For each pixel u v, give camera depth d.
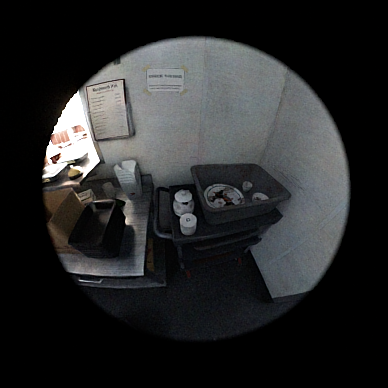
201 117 0.607
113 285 0.702
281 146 0.674
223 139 0.724
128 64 0.355
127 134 0.536
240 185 0.884
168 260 1.143
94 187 0.704
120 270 0.364
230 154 0.809
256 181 0.812
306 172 0.523
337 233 0.351
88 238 0.339
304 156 0.522
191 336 0.603
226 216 0.544
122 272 0.360
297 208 0.599
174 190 0.803
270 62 0.424
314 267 0.444
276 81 0.502
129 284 0.737
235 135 0.719
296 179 0.595
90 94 0.376
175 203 0.581
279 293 0.668
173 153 0.722
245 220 0.628
